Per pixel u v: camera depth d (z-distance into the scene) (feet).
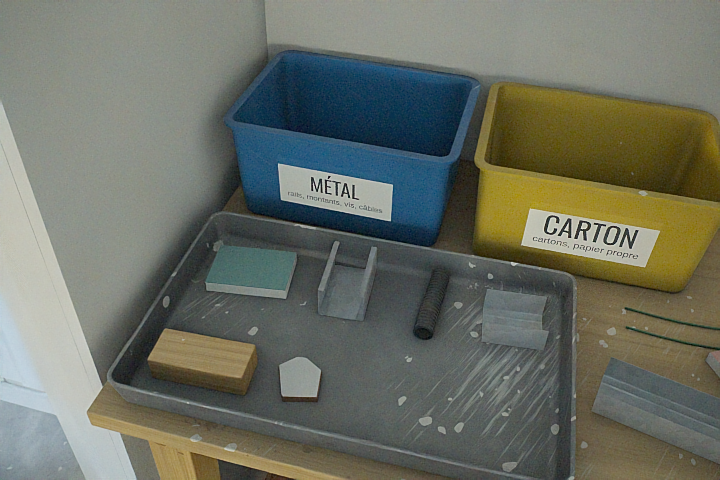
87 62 1.723
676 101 2.622
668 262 2.310
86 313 1.935
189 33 2.223
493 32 2.639
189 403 1.873
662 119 2.587
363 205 2.484
